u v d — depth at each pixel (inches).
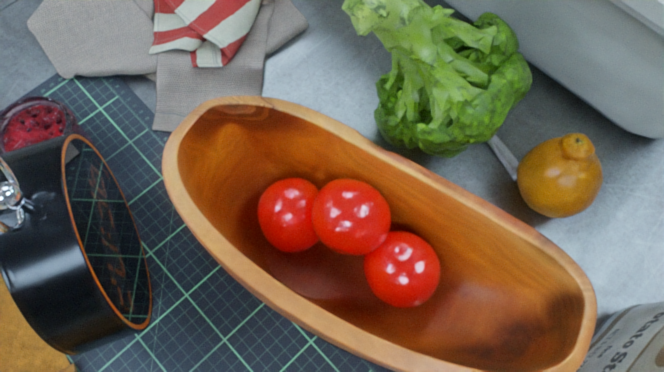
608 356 13.15
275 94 19.24
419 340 14.27
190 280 16.28
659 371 10.95
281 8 20.61
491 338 13.64
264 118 14.31
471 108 14.27
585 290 11.87
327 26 20.58
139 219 16.99
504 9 18.35
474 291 14.79
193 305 15.98
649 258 17.32
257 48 19.54
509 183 18.21
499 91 14.45
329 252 16.32
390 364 11.20
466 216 13.63
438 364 11.00
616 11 14.75
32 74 19.18
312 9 20.89
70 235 10.84
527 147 18.80
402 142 16.87
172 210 17.16
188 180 13.62
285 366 15.40
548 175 15.79
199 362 15.34
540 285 13.29
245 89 19.15
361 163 14.18
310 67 19.78
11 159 11.84
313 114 13.83
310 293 15.70
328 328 11.55
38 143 12.50
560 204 15.92
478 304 14.55
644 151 18.95
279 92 19.28
